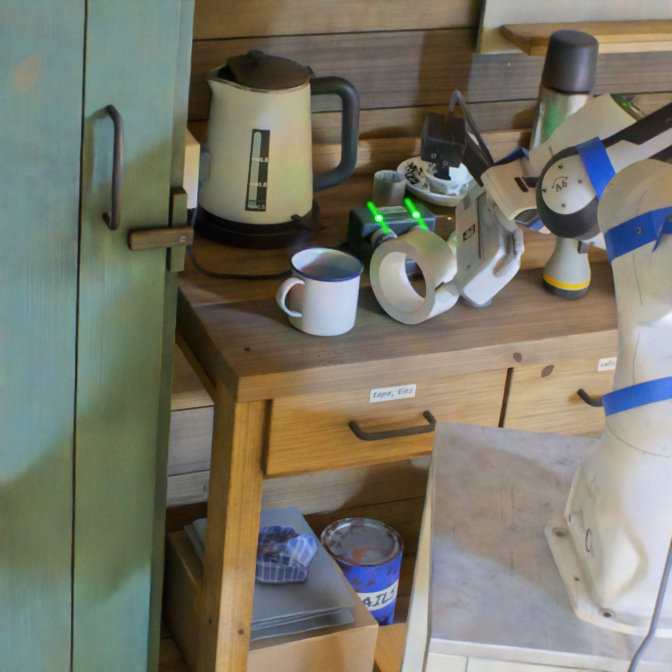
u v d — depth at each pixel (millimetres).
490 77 2509
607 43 2417
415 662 2034
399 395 2075
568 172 1823
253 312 2089
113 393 2040
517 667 1586
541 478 1827
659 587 1591
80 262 1935
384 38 2407
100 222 1919
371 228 2227
